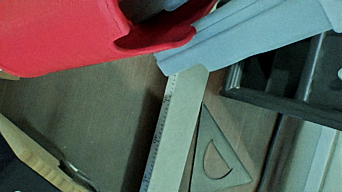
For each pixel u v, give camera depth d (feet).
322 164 1.925
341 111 1.208
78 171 1.013
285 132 1.960
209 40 0.346
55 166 0.872
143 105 1.326
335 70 1.242
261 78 1.626
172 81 1.295
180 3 0.352
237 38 0.323
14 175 0.725
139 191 1.349
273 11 0.283
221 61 0.353
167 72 0.425
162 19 0.422
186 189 1.571
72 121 1.165
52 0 0.324
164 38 0.370
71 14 0.316
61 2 0.317
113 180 1.317
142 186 1.339
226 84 1.542
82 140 1.202
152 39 0.384
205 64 0.371
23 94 1.051
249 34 0.312
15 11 0.366
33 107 1.077
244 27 0.311
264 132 1.840
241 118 1.701
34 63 0.408
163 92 1.372
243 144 1.754
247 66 1.544
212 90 1.537
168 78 1.372
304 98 1.310
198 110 1.383
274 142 1.880
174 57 0.397
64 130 1.155
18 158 0.732
